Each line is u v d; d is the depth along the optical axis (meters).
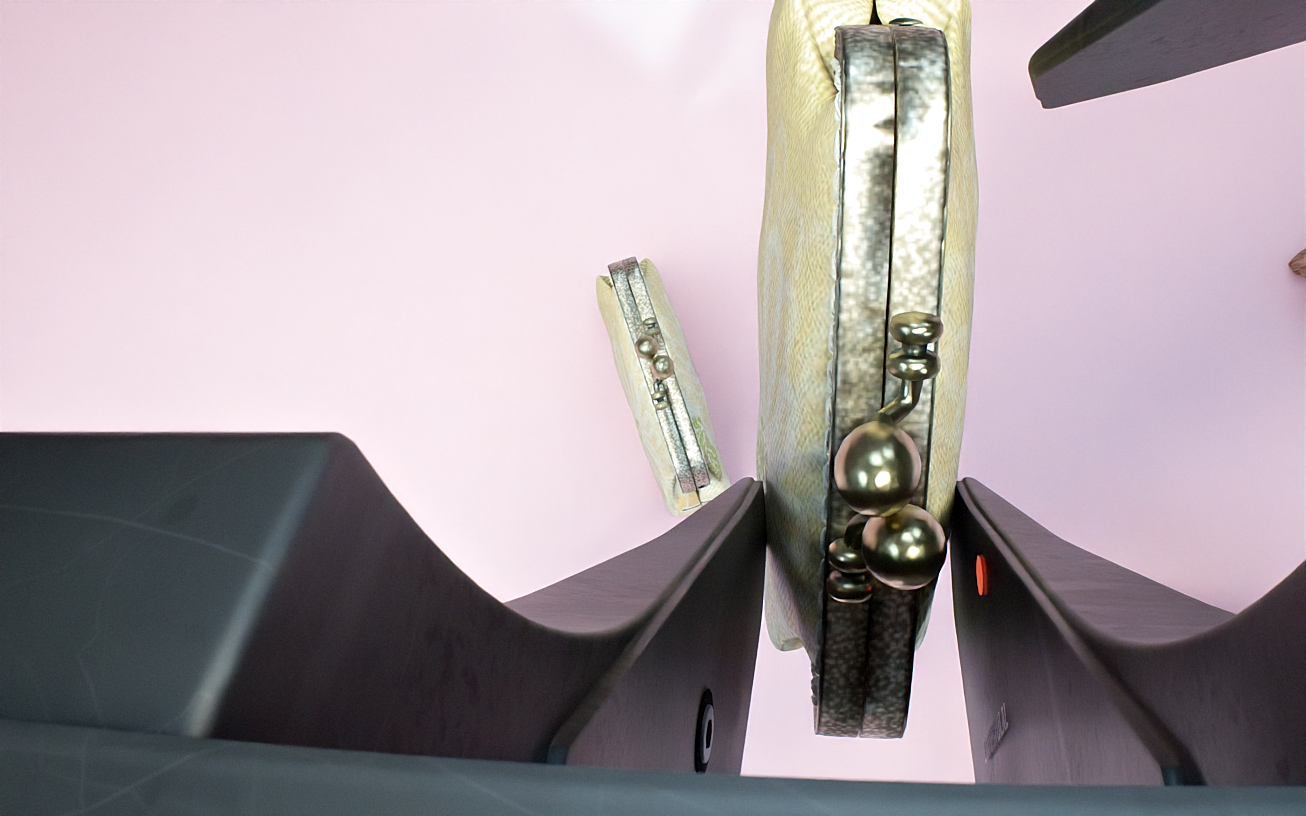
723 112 0.471
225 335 0.466
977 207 0.131
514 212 0.468
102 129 0.485
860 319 0.109
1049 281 0.452
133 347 0.467
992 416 0.444
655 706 0.080
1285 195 0.453
